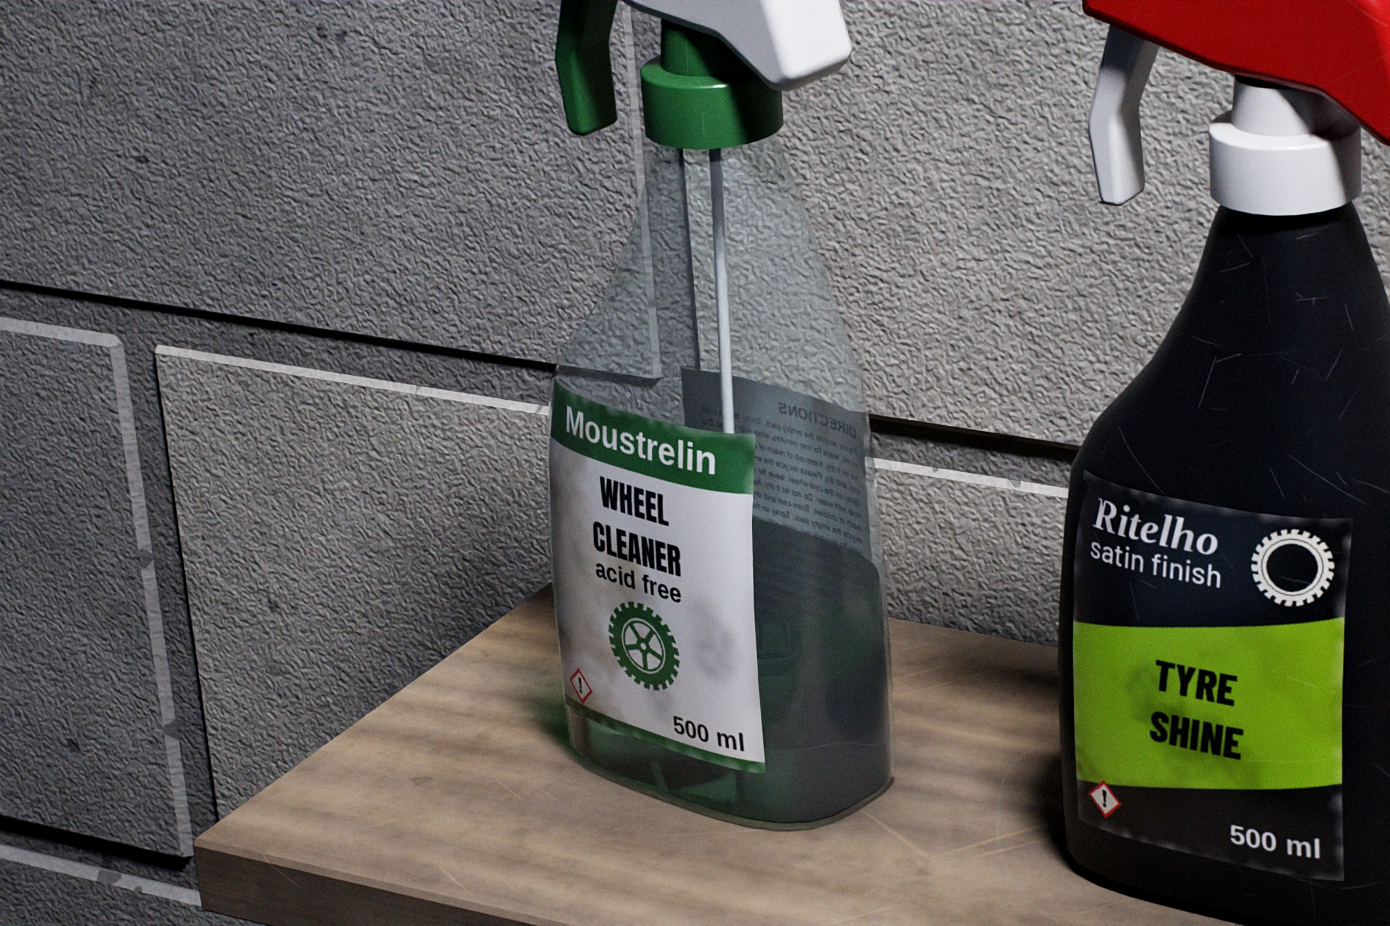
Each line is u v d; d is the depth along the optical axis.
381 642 1.281
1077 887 1.015
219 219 1.249
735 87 0.992
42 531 1.338
